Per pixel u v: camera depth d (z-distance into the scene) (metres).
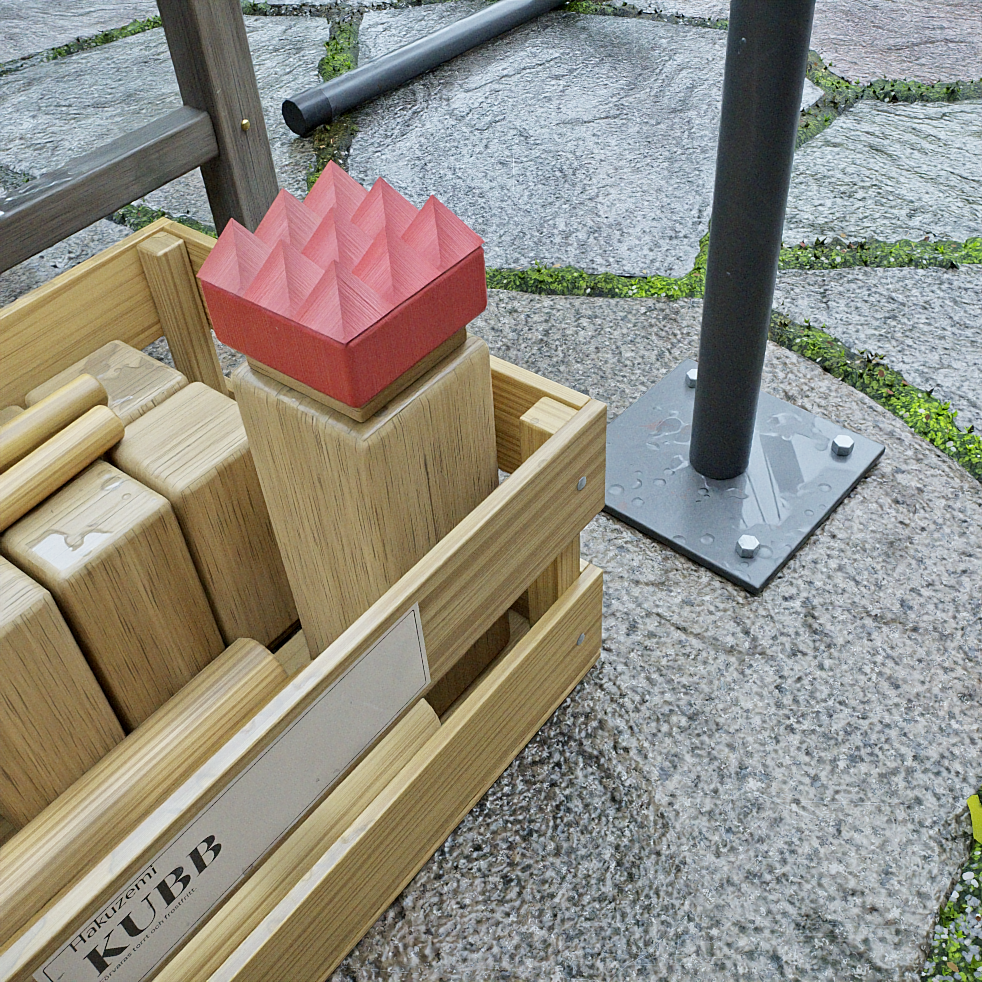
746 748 0.595
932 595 0.664
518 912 0.535
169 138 0.843
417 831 0.528
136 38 1.424
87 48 1.411
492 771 0.575
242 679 0.585
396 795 0.495
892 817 0.559
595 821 0.568
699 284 0.921
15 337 0.601
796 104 0.554
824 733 0.598
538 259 0.969
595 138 1.132
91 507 0.531
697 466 0.738
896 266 0.930
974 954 0.508
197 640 0.592
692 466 0.747
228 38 0.840
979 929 0.517
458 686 0.607
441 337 0.454
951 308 0.881
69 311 0.623
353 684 0.419
